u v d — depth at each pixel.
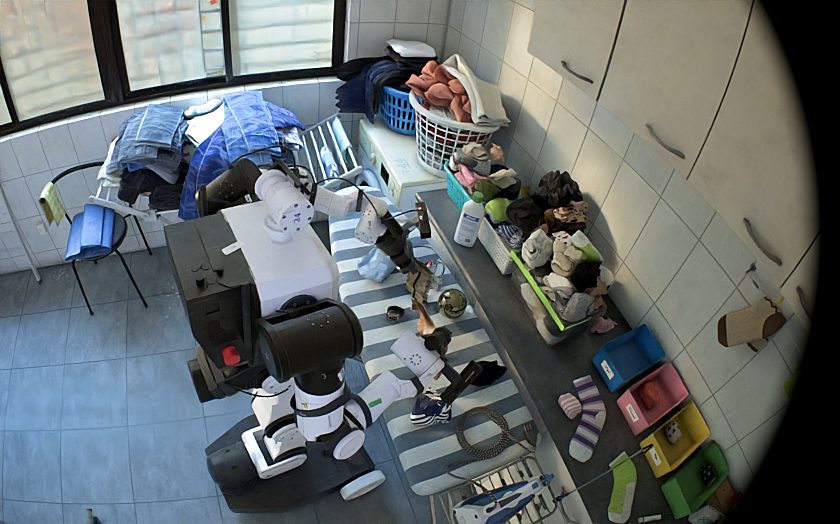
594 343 1.234
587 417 1.032
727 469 0.743
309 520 1.558
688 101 0.681
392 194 1.988
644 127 0.835
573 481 0.915
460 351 1.284
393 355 1.270
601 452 0.951
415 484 0.981
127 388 1.947
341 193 1.823
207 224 0.804
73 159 2.076
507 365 1.288
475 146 1.574
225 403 1.956
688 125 0.698
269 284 0.719
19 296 2.278
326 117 2.412
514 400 1.154
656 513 0.771
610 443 0.968
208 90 2.149
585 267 1.120
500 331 1.280
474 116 1.639
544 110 1.598
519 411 1.126
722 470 0.762
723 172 0.624
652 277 1.166
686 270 1.014
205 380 0.945
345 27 2.122
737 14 0.472
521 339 1.253
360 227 1.182
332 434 0.755
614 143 1.260
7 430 1.614
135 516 1.462
